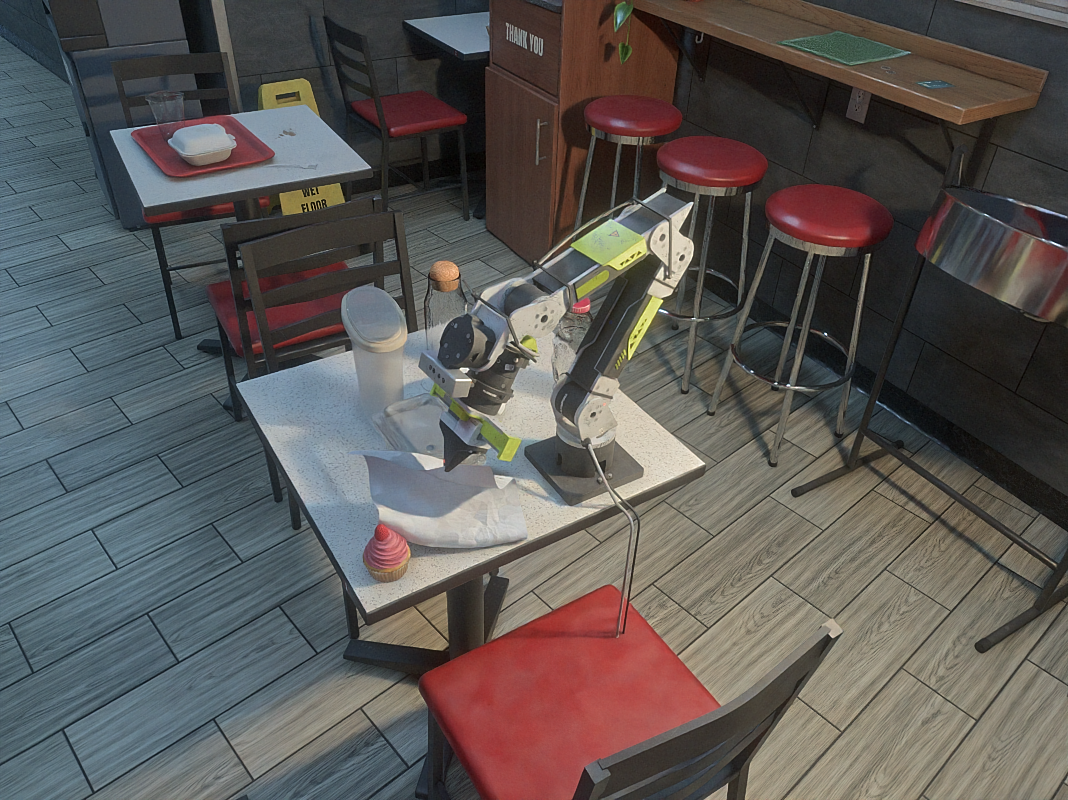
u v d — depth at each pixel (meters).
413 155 4.057
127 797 1.660
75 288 3.214
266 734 1.776
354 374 1.541
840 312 2.824
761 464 2.520
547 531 1.241
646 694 1.337
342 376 1.535
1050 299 1.583
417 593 1.146
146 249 3.483
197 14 3.414
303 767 1.720
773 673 0.961
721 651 1.979
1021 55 2.081
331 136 2.504
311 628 1.995
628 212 1.161
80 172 4.092
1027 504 2.414
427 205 3.913
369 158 3.946
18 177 4.022
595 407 1.242
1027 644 2.023
